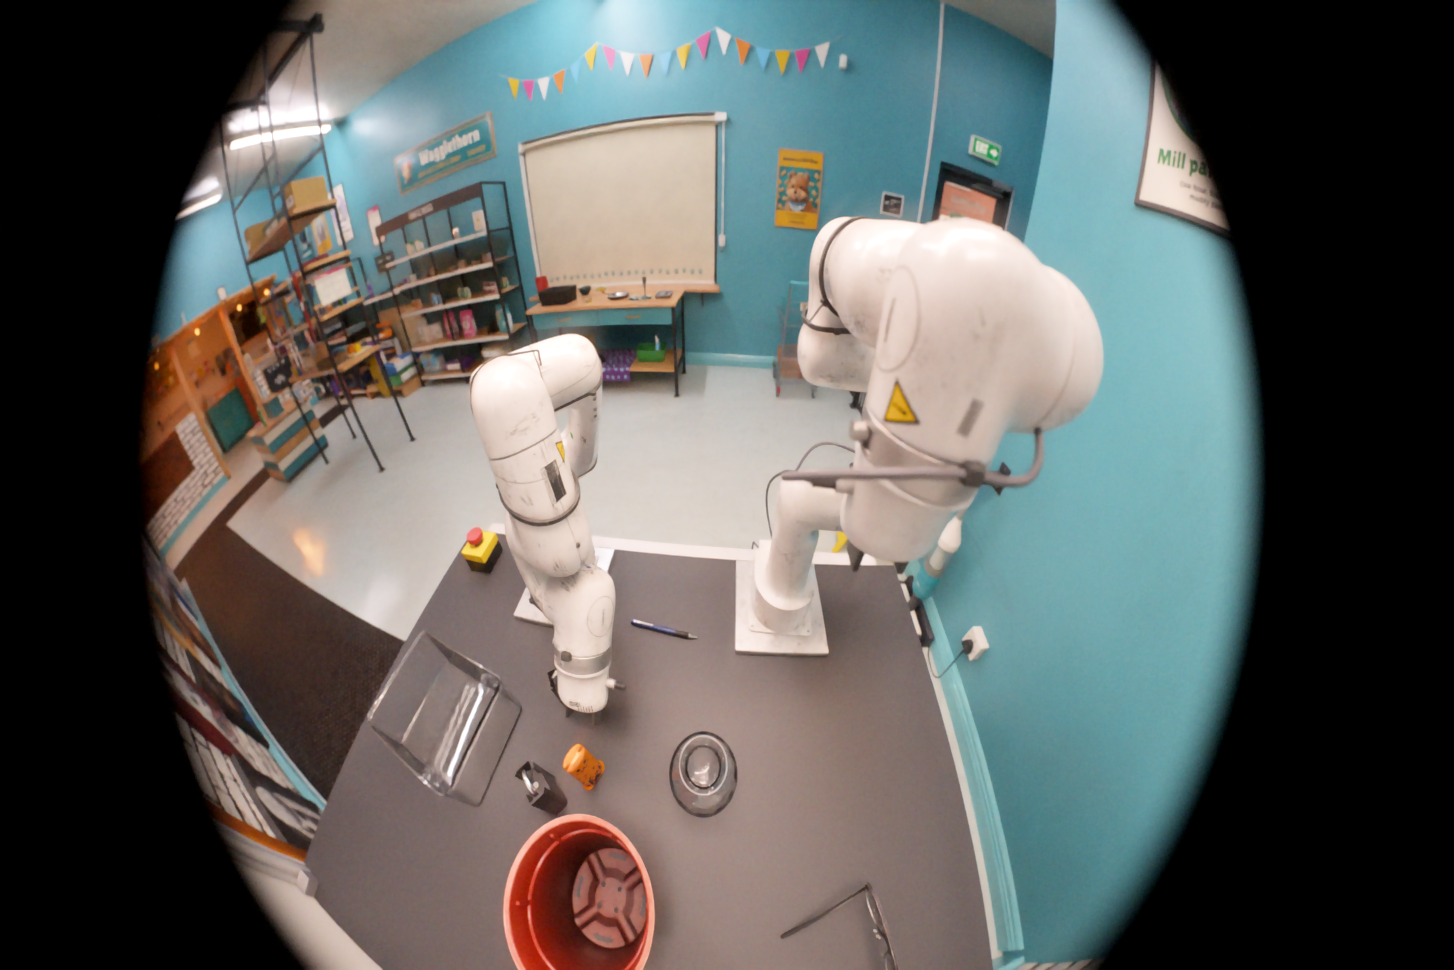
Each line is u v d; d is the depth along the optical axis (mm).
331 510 1937
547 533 298
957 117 1973
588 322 2794
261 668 927
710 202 2833
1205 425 246
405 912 225
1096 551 554
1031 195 2109
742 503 2055
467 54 1988
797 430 2673
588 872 324
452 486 2178
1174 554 320
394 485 2183
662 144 2581
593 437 485
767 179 2619
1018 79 1580
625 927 278
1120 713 390
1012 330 91
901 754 422
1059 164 558
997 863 614
